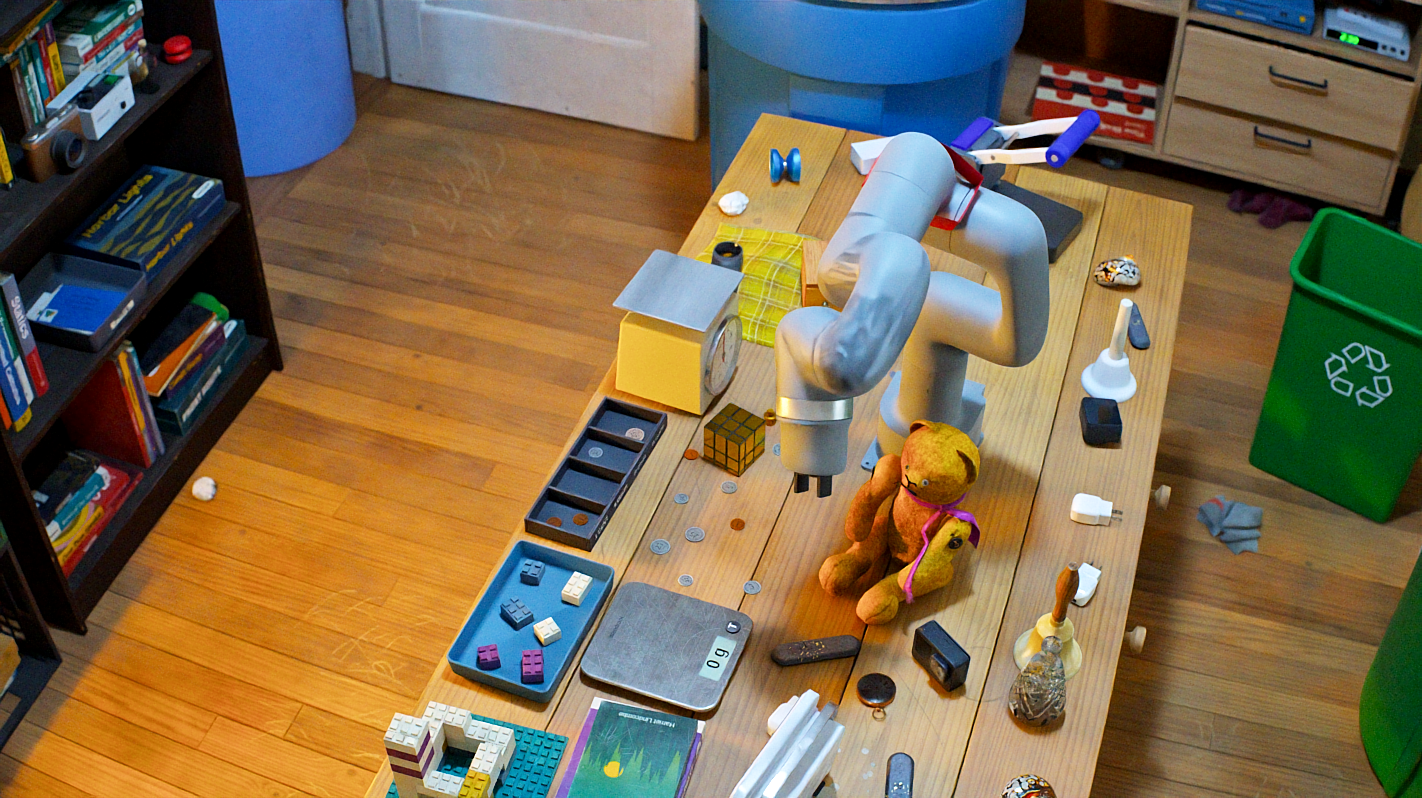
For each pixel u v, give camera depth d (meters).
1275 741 2.548
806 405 1.514
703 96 4.039
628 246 3.548
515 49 3.857
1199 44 3.418
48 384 2.514
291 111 3.668
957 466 1.723
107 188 2.896
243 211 2.929
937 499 1.749
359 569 2.816
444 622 2.731
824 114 2.606
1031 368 2.131
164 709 2.558
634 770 1.587
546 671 1.731
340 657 2.663
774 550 1.877
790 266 2.285
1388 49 3.309
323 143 3.794
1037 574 1.853
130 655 2.642
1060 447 2.016
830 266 1.536
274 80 3.588
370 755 2.512
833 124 2.615
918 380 1.876
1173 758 2.528
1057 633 1.711
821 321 1.502
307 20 3.552
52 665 2.598
